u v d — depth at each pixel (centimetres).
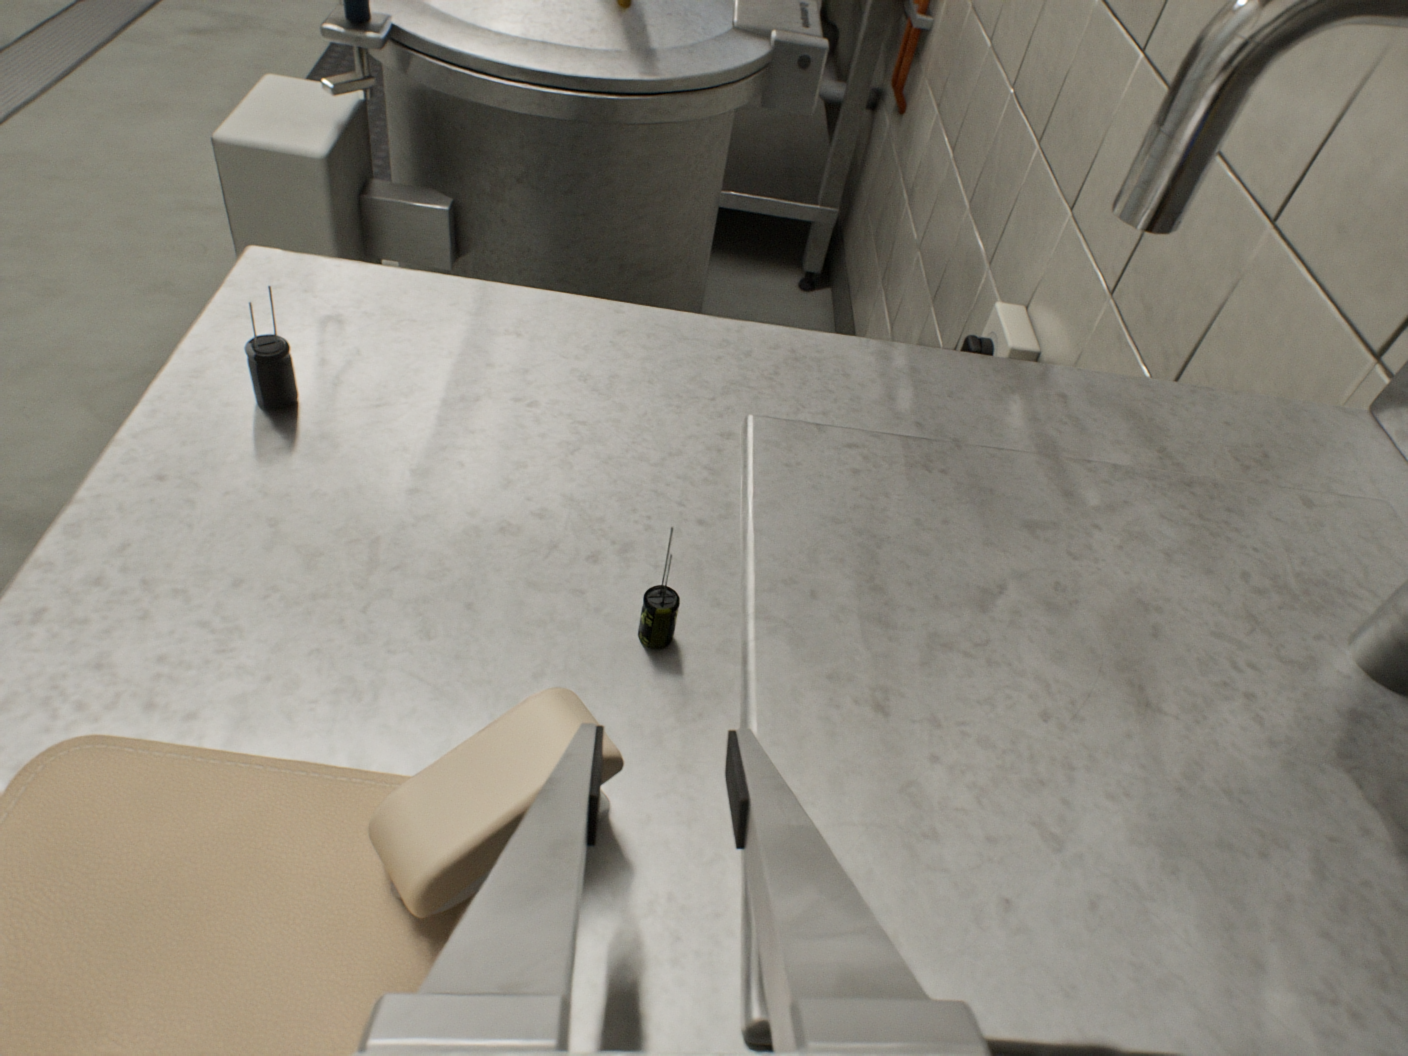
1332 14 21.2
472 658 32.7
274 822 27.5
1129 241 85.8
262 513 35.7
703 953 27.2
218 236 195.5
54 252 183.5
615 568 36.5
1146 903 29.1
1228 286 70.4
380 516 36.5
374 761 29.6
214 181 209.2
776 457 40.6
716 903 28.3
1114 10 94.8
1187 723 34.1
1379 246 56.6
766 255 225.0
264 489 36.5
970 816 30.2
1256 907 29.6
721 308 206.8
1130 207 24.5
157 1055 23.4
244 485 36.5
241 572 33.7
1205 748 33.5
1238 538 41.6
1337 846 31.6
